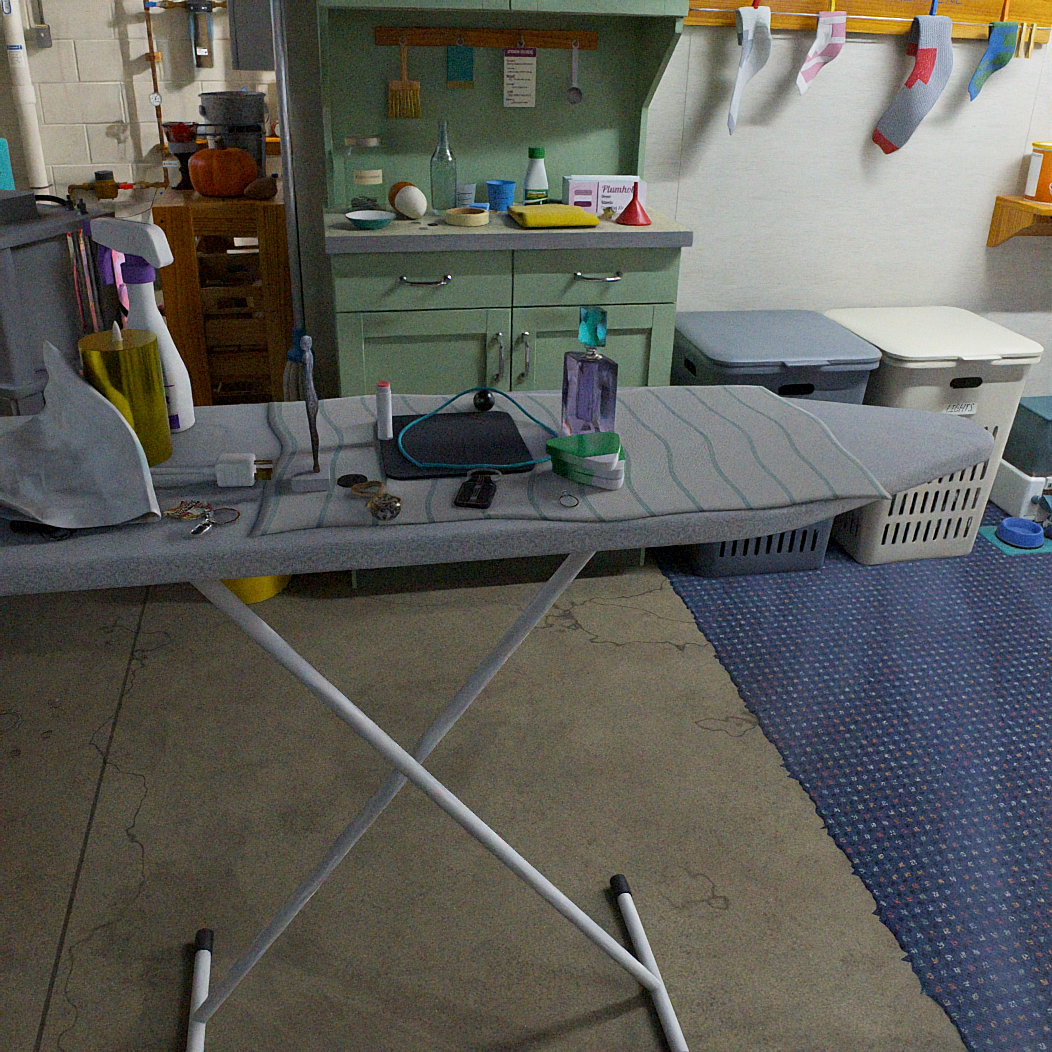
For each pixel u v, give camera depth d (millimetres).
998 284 2856
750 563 2627
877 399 2518
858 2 2398
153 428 997
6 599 2453
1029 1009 1479
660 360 2348
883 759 1995
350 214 2155
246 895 1653
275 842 1762
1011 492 2986
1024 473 2936
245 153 2454
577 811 1853
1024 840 1798
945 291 2832
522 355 2275
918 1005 1490
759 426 1149
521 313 2229
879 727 2086
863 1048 1425
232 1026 1433
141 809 1823
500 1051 1412
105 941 1558
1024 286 2875
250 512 924
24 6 4713
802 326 2559
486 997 1492
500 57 2306
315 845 1759
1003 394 2519
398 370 2241
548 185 2464
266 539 878
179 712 2080
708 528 940
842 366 2364
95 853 1723
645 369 2359
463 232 2114
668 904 1661
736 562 2617
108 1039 1405
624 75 2378
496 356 2263
